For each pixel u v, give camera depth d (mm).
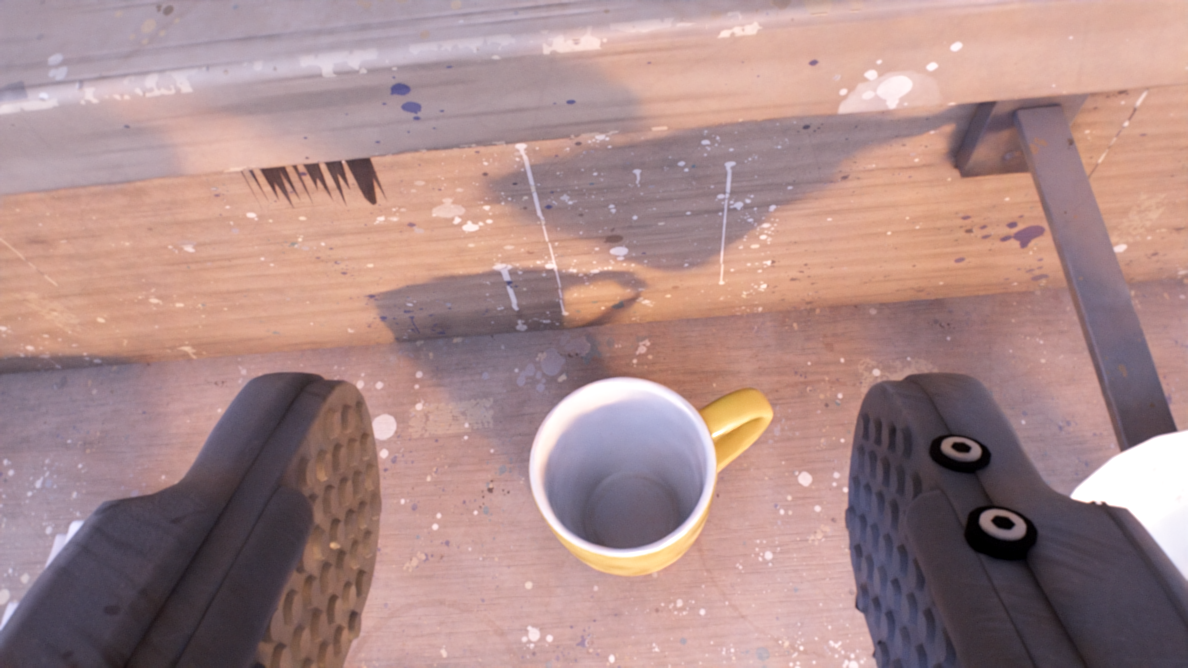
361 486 97
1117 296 334
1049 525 67
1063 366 532
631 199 445
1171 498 289
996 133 391
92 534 68
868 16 106
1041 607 61
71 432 570
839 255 505
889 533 88
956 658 68
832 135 407
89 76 112
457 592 504
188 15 115
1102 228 347
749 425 467
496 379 561
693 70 113
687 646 481
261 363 581
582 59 110
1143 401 315
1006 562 65
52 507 548
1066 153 364
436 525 523
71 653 57
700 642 481
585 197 442
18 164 123
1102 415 517
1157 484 286
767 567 496
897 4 106
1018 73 116
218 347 572
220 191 422
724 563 499
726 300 547
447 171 418
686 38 108
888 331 552
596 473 510
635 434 489
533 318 556
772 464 522
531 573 506
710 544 504
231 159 124
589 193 439
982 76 116
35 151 120
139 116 115
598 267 504
